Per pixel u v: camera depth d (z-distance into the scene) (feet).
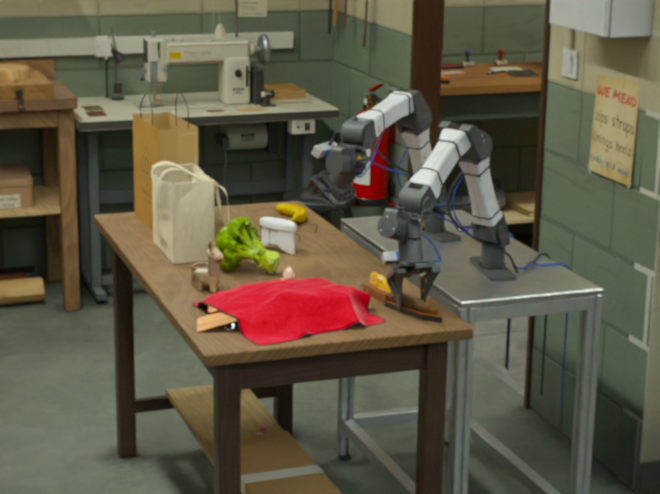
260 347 10.637
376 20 19.715
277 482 12.438
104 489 14.067
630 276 13.989
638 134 13.655
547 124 15.335
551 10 14.036
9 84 18.235
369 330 11.044
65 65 20.262
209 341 10.748
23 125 18.539
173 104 19.971
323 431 15.532
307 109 19.769
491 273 12.362
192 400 14.584
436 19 18.498
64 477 14.318
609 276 14.365
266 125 20.628
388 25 19.323
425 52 18.565
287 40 21.130
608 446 14.632
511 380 17.081
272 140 20.610
